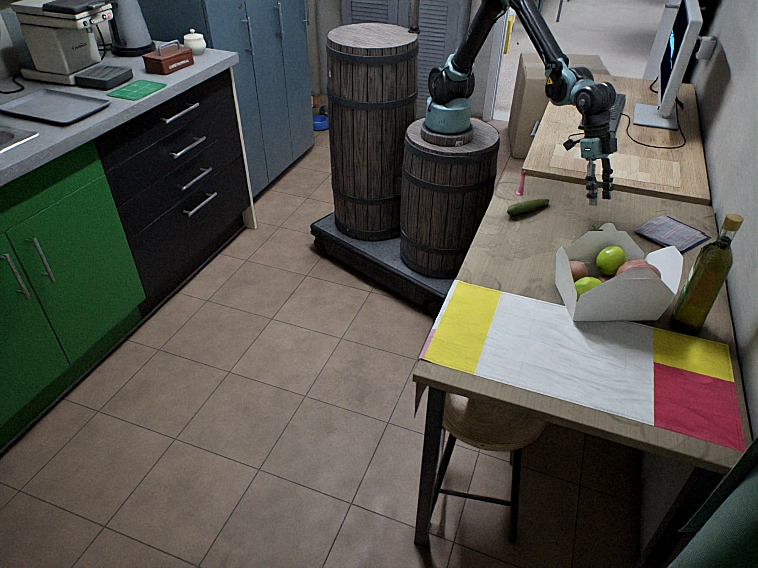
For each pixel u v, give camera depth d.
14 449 1.896
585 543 1.659
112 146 1.936
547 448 1.912
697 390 1.145
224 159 2.563
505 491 1.785
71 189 1.819
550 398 1.124
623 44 5.679
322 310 2.459
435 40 3.652
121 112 1.887
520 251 1.526
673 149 2.059
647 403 1.117
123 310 2.173
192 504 1.742
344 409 2.033
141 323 2.384
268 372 2.171
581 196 1.765
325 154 3.680
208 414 2.011
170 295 2.524
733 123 1.785
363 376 2.158
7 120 1.807
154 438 1.931
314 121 4.073
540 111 3.438
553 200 1.745
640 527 1.697
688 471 1.392
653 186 1.839
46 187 1.733
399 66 2.135
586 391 1.139
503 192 1.782
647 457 1.806
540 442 1.931
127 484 1.795
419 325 2.389
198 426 1.970
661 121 2.232
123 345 2.281
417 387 1.285
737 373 1.184
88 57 2.088
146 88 2.048
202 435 1.941
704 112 2.263
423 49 3.718
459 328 1.282
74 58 2.030
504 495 1.774
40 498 1.758
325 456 1.878
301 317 2.422
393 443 1.921
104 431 1.953
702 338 1.266
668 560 1.386
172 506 1.737
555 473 1.838
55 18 1.902
